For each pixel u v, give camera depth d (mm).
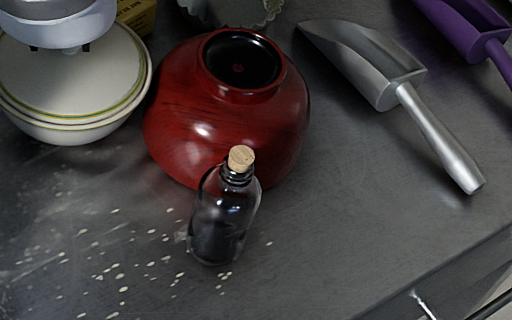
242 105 547
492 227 620
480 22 744
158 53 653
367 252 581
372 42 692
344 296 555
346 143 639
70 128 513
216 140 542
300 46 693
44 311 500
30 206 543
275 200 591
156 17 677
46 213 543
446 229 609
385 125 659
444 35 727
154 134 569
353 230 590
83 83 524
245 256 557
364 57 693
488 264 733
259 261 557
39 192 551
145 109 582
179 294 529
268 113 552
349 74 654
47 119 512
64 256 526
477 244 609
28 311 498
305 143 629
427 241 598
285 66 558
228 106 545
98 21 465
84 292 514
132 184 572
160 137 563
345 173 620
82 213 549
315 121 645
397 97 648
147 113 575
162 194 572
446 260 592
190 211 569
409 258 586
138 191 569
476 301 1066
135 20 630
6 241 523
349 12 735
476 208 628
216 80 537
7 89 515
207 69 541
